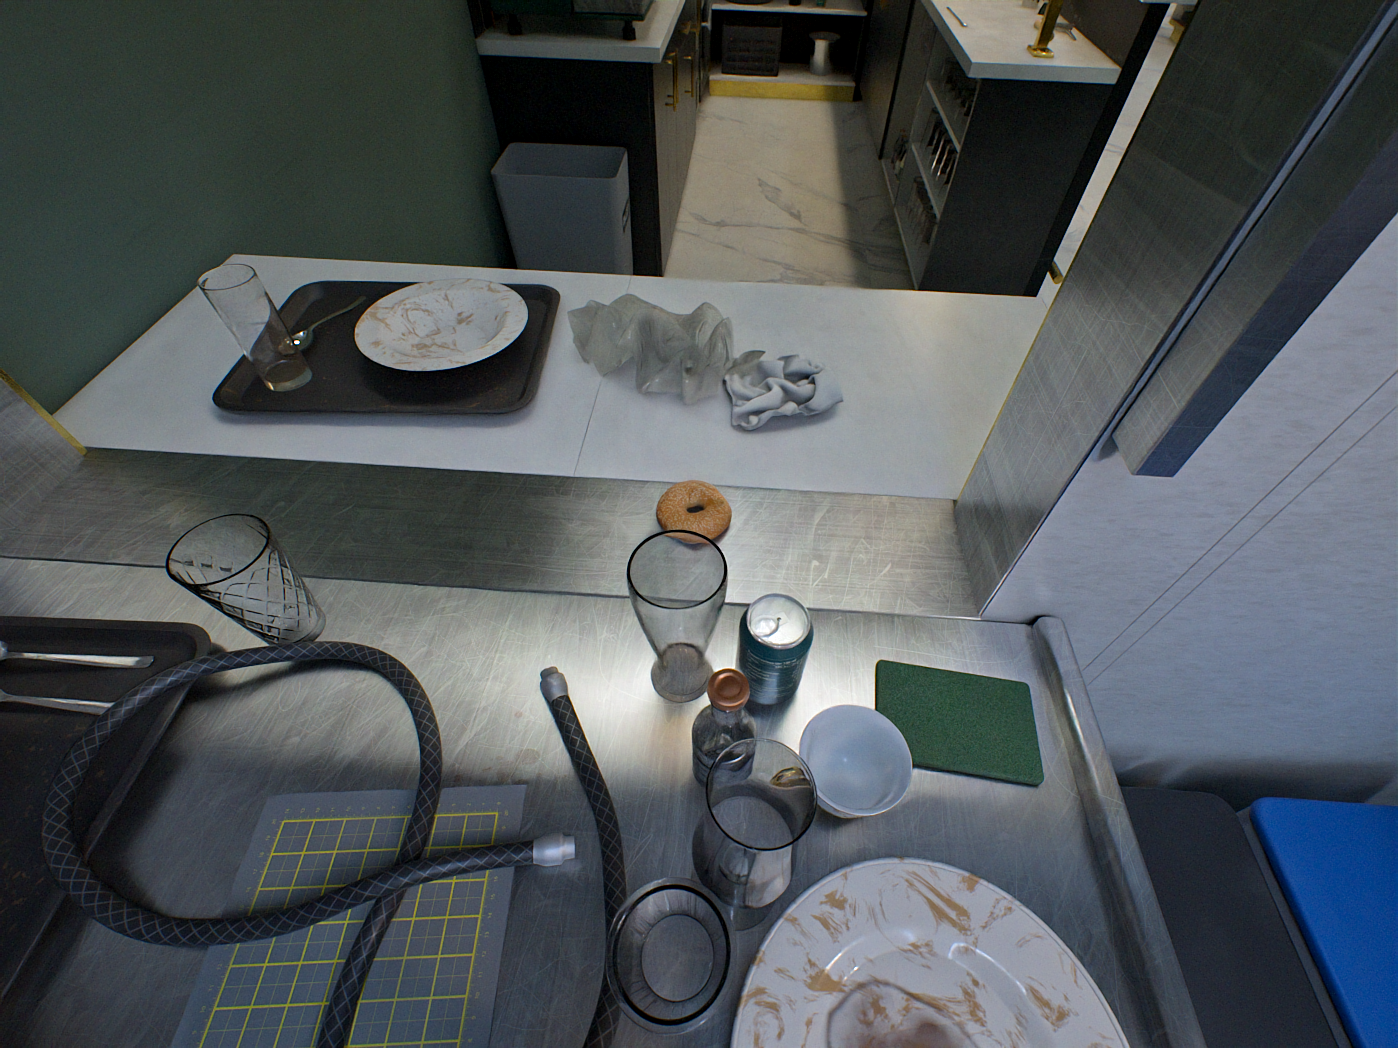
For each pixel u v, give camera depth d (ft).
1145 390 1.405
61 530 2.338
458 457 2.629
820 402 2.747
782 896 1.644
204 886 1.628
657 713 1.953
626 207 7.382
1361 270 1.188
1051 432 1.760
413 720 1.921
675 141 9.003
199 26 3.353
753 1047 1.348
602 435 2.735
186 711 1.923
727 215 10.677
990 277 8.255
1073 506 1.736
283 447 2.644
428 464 2.599
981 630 2.169
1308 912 2.404
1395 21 0.909
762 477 2.595
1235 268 1.168
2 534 2.301
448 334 3.092
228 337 3.129
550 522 2.416
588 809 1.769
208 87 3.431
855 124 13.572
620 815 1.761
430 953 1.538
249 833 1.710
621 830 1.736
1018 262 8.077
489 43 6.618
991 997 1.451
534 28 6.915
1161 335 1.324
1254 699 2.547
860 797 1.761
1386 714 2.576
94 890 1.528
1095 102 6.688
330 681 1.996
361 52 4.729
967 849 1.726
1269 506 1.689
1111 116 6.777
